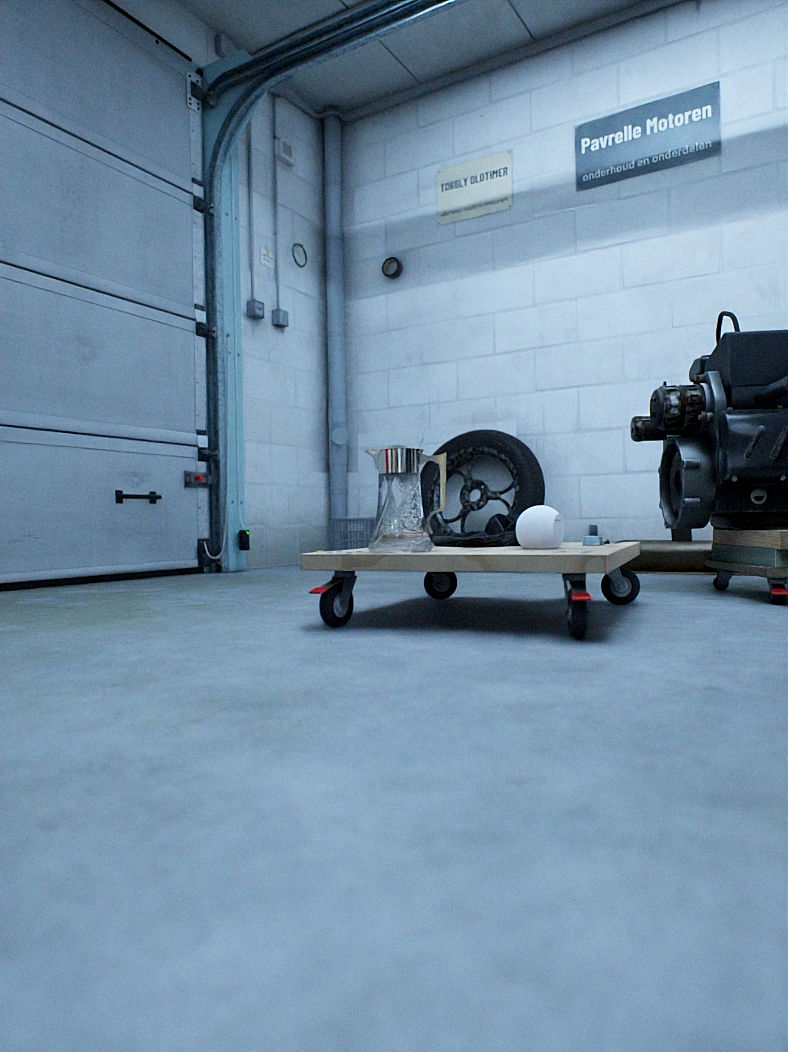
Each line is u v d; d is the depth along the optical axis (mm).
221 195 3177
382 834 486
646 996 317
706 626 1381
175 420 3014
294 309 3768
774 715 758
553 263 3382
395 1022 303
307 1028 301
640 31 3166
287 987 328
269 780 593
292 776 601
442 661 1083
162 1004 317
